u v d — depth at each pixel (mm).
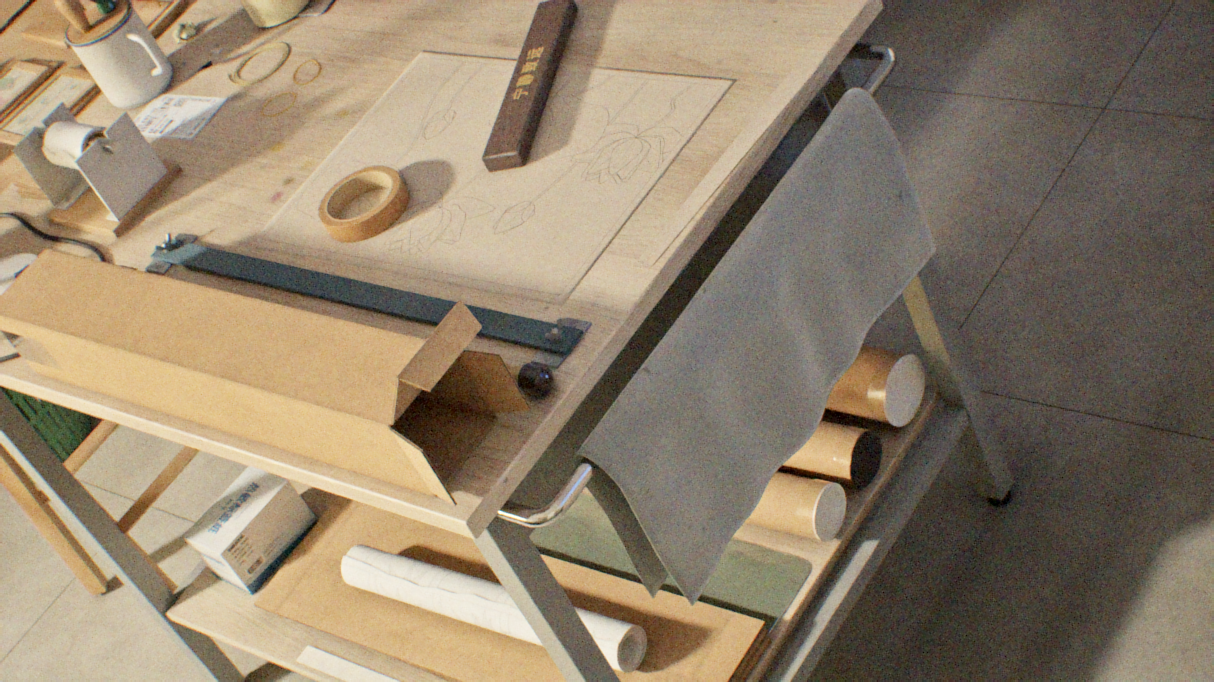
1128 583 2400
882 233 2028
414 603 2455
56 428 3364
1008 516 2544
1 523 3363
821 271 1954
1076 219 2892
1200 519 2427
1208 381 2578
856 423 2454
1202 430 2525
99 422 3466
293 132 2288
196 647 2754
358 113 2263
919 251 2091
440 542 2558
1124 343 2682
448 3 2367
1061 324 2752
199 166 2315
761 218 1894
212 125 2373
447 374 1769
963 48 3289
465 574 2435
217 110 2394
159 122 2426
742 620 2272
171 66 2498
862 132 1973
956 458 2649
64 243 2306
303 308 2027
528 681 2331
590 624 2280
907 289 2306
